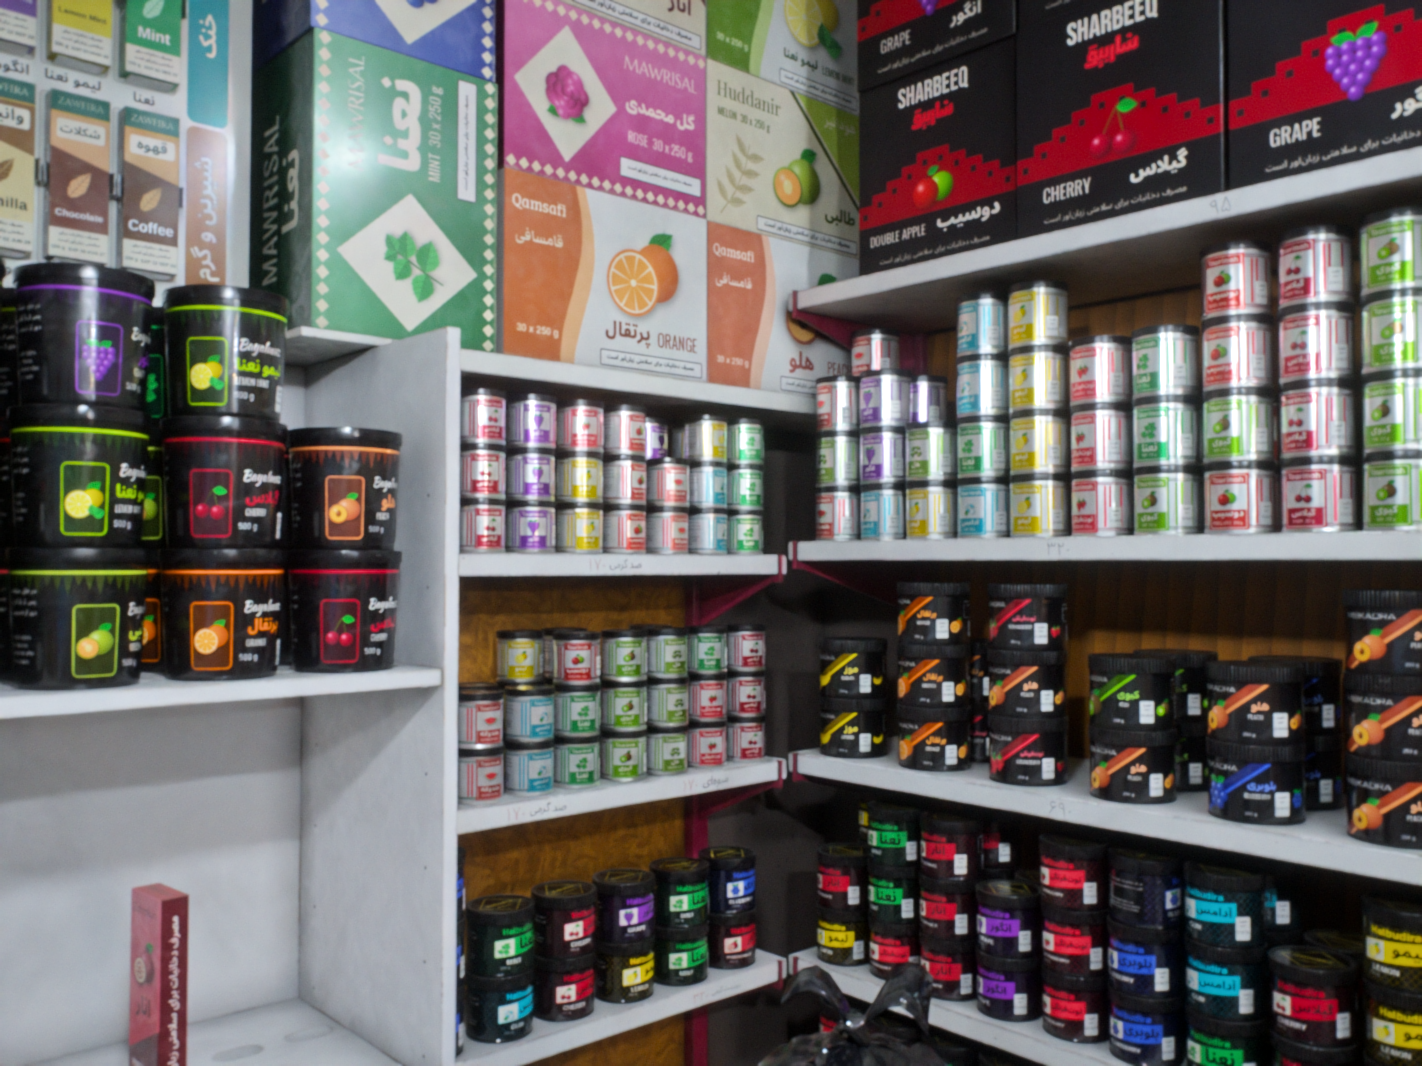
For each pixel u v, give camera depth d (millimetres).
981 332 1545
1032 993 1495
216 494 1081
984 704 1664
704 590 1867
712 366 1688
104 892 1308
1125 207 1391
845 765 1672
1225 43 1319
